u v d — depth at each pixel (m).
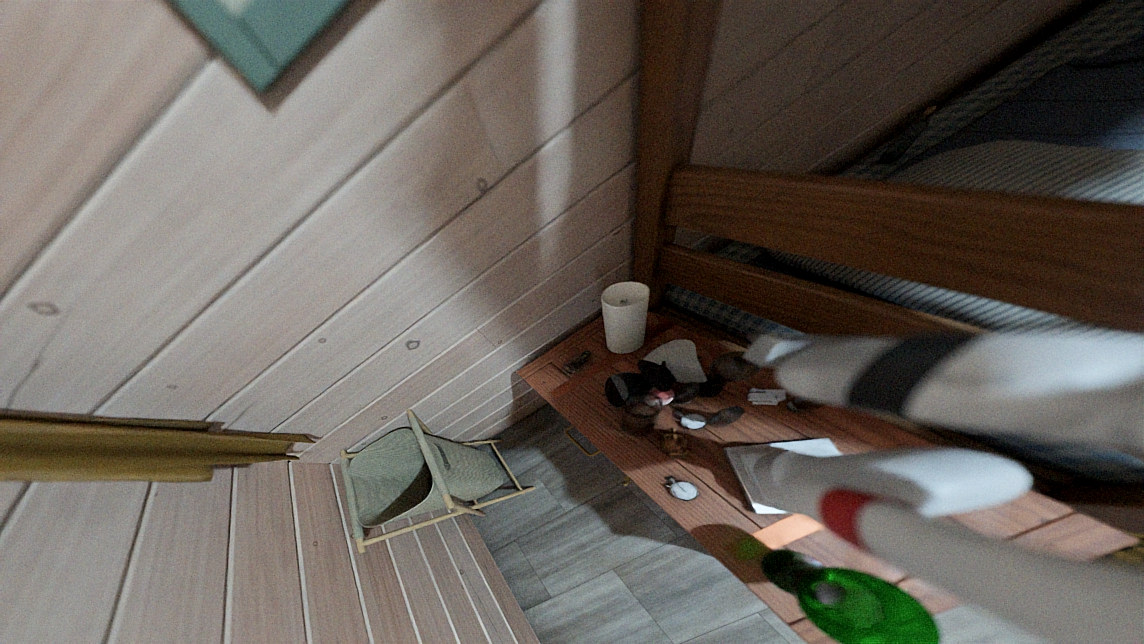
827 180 0.330
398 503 0.828
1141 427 0.123
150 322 0.365
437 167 0.364
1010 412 0.144
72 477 0.368
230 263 0.351
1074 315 0.270
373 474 0.837
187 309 0.371
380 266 0.437
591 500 1.049
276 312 0.425
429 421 0.935
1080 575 0.116
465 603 0.829
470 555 1.023
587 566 0.967
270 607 0.497
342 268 0.414
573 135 0.404
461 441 1.219
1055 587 0.119
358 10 0.244
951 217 0.278
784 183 0.355
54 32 0.198
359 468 0.804
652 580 0.876
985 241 0.274
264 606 0.492
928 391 0.164
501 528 1.153
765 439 0.516
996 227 0.263
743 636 0.747
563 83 0.349
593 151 0.436
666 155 0.424
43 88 0.213
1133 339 0.132
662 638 0.812
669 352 0.580
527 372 0.821
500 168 0.397
